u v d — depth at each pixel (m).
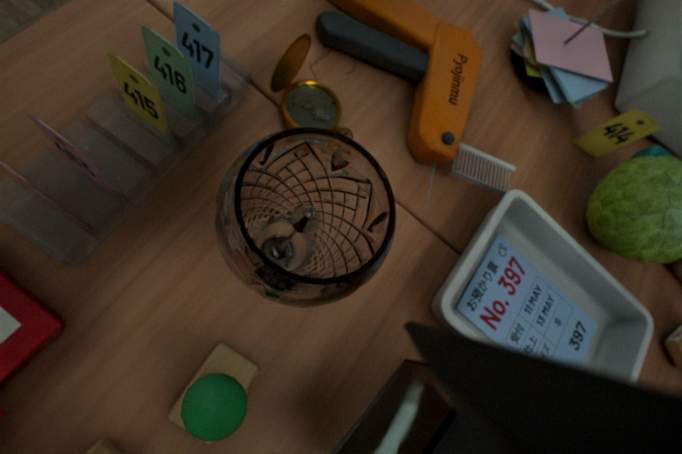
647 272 0.333
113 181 0.220
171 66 0.196
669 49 0.340
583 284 0.293
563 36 0.331
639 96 0.348
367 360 0.237
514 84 0.343
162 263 0.216
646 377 0.301
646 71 0.353
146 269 0.213
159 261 0.216
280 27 0.283
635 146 0.374
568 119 0.353
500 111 0.328
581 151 0.347
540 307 0.280
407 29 0.291
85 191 0.214
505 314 0.269
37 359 0.187
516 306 0.274
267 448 0.208
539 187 0.319
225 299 0.222
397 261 0.261
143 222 0.219
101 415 0.189
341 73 0.288
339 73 0.287
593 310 0.297
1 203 0.200
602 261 0.319
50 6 1.135
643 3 0.426
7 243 0.196
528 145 0.328
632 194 0.259
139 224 0.218
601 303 0.295
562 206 0.321
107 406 0.191
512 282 0.278
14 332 0.173
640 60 0.371
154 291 0.211
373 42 0.279
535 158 0.326
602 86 0.334
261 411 0.212
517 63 0.344
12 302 0.176
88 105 0.227
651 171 0.259
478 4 0.357
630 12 0.439
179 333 0.210
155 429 0.194
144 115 0.211
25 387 0.182
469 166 0.283
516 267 0.283
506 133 0.323
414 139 0.274
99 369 0.194
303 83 0.264
